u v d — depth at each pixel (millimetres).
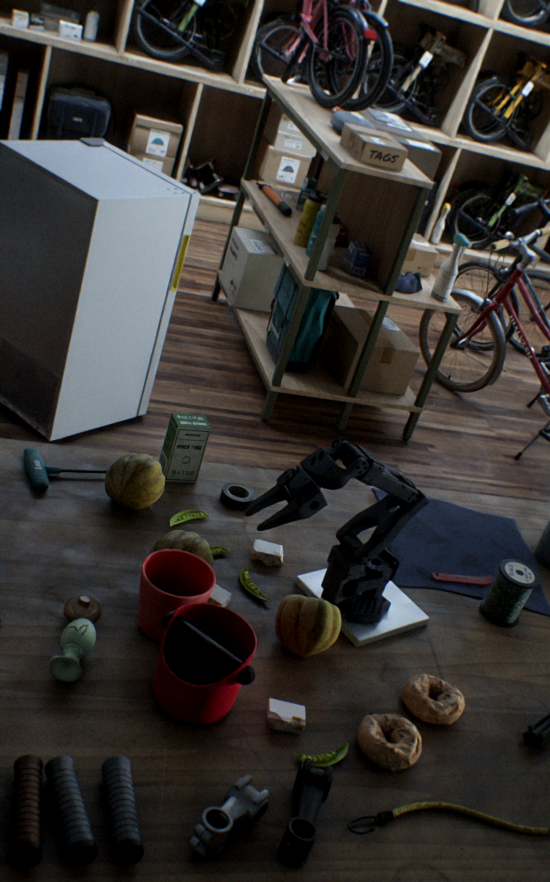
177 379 4088
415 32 6021
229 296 4550
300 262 3857
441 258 6422
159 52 5486
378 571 1595
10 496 1631
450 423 4475
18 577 1470
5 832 1109
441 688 1494
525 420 4743
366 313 4295
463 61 5902
